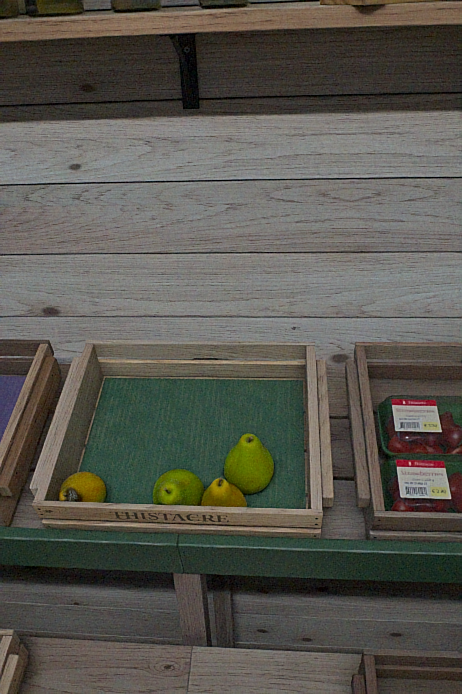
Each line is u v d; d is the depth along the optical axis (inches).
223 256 38.59
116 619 59.94
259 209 36.79
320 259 38.17
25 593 58.93
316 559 30.46
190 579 33.60
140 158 35.73
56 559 32.60
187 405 38.12
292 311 40.26
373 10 25.02
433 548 29.47
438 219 36.21
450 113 33.04
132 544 30.66
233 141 34.79
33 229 38.65
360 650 59.46
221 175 35.88
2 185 37.41
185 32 26.05
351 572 31.27
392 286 38.74
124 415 37.82
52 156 36.07
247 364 38.48
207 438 36.17
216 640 60.45
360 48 31.73
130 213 37.57
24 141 35.73
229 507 29.34
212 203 36.82
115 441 36.37
